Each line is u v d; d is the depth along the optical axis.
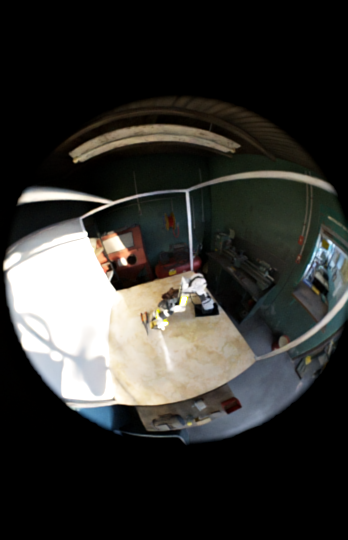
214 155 1.029
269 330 1.085
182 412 0.244
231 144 0.272
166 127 0.155
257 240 1.205
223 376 0.344
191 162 1.291
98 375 0.242
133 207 1.565
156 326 0.625
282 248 0.819
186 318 0.761
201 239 2.437
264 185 0.679
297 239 0.566
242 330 1.271
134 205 1.550
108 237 1.416
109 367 0.383
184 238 2.285
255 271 1.058
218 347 0.526
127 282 2.299
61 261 0.330
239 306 1.371
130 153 0.759
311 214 0.266
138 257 1.577
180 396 0.265
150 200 1.566
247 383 0.527
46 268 0.199
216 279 1.835
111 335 0.622
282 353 0.633
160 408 0.282
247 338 1.130
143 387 0.308
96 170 0.799
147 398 0.238
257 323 1.282
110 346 0.536
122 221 1.636
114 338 0.603
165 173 1.347
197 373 0.397
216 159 1.091
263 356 0.304
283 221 0.681
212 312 0.764
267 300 1.200
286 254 0.778
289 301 0.778
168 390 0.304
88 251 0.676
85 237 0.628
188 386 0.325
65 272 0.360
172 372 0.415
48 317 0.146
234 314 1.506
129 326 0.712
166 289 1.058
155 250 2.222
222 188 1.431
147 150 0.811
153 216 1.799
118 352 0.507
